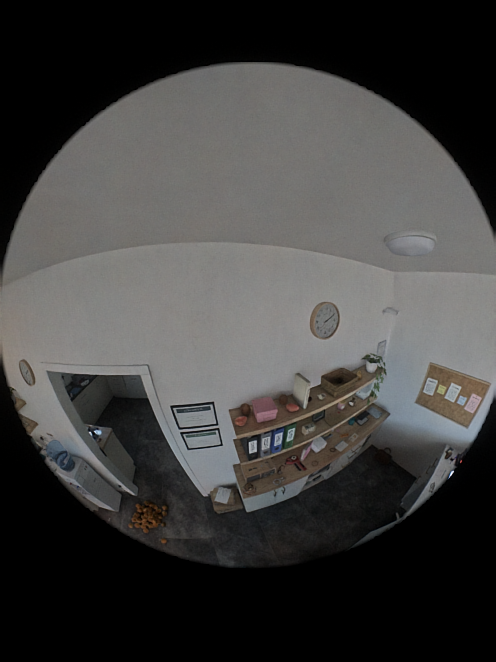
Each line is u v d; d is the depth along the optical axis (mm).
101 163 118
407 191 201
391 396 1501
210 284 855
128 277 694
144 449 1669
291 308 1043
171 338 824
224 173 271
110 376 2695
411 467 760
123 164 153
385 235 532
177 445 907
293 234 716
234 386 994
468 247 244
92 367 646
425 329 1128
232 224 594
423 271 1075
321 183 293
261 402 957
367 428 1317
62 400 554
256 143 180
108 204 261
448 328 834
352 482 1088
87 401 1723
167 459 1610
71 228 267
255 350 1002
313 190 331
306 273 1044
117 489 703
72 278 546
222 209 457
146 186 255
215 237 744
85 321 619
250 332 973
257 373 1034
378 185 233
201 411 936
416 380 1178
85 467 492
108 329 685
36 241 180
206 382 927
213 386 946
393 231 465
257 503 862
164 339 812
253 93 69
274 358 1058
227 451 1073
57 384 555
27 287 348
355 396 1454
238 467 1080
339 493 986
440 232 294
